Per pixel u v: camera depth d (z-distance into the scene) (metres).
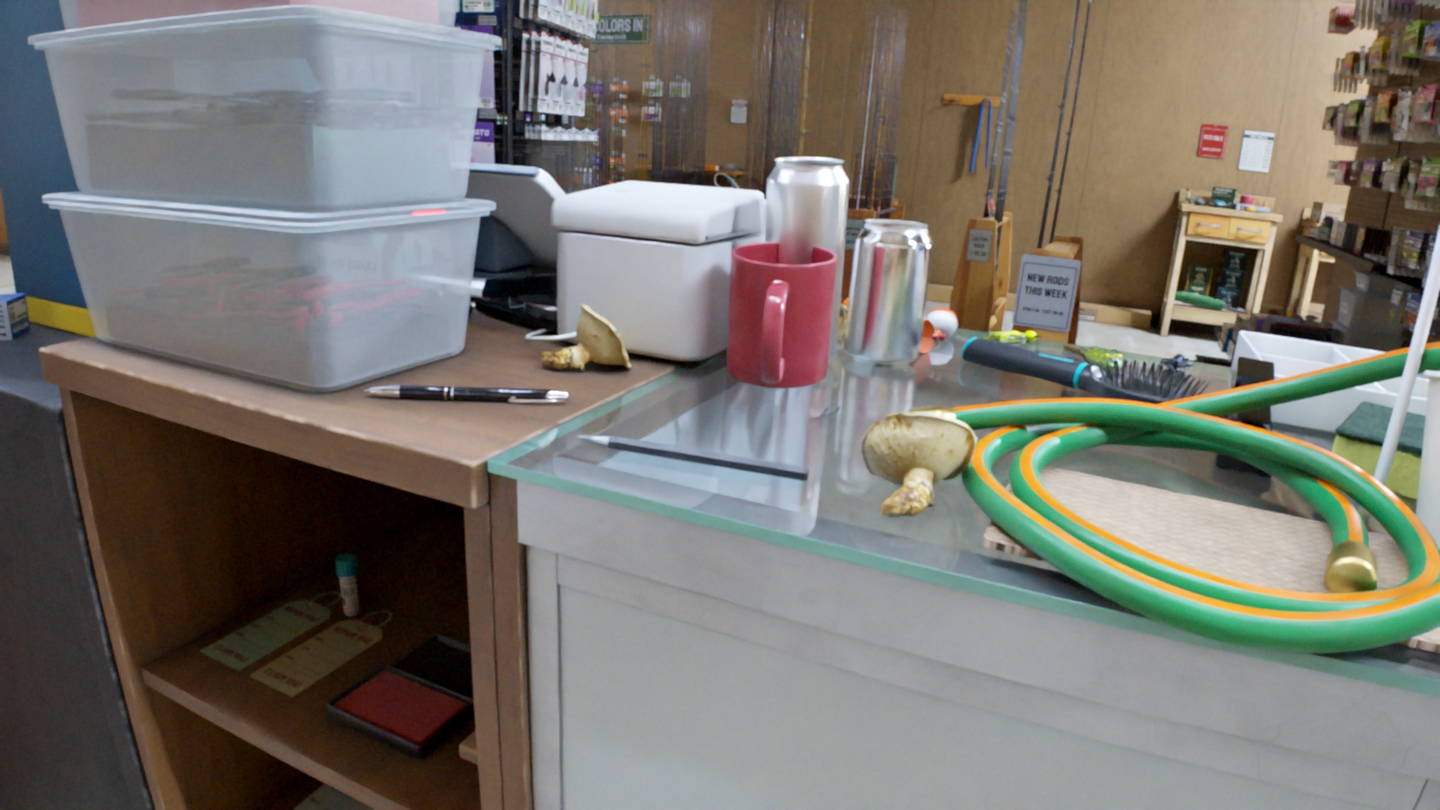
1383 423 0.523
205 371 0.606
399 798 0.633
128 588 0.736
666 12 6.854
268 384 0.584
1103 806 0.387
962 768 0.413
